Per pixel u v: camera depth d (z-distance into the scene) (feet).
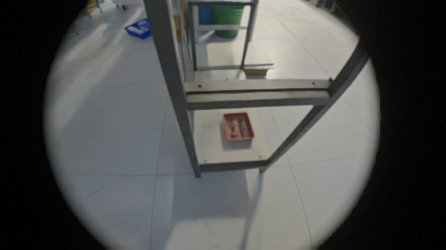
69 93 2.983
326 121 2.600
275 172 2.057
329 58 3.968
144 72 3.375
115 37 4.567
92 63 3.667
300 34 4.846
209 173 2.046
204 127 2.064
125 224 1.627
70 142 2.262
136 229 1.604
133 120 2.562
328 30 5.381
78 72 3.448
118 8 6.752
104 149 2.218
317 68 3.613
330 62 3.837
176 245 1.529
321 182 1.951
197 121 2.123
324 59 3.911
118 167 2.059
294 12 6.433
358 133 2.440
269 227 1.646
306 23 5.607
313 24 5.620
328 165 2.099
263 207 1.787
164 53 0.523
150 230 1.610
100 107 2.735
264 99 0.772
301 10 6.787
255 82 0.833
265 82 0.835
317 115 0.934
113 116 2.609
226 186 1.946
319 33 5.062
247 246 1.530
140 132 2.420
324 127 2.520
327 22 6.050
